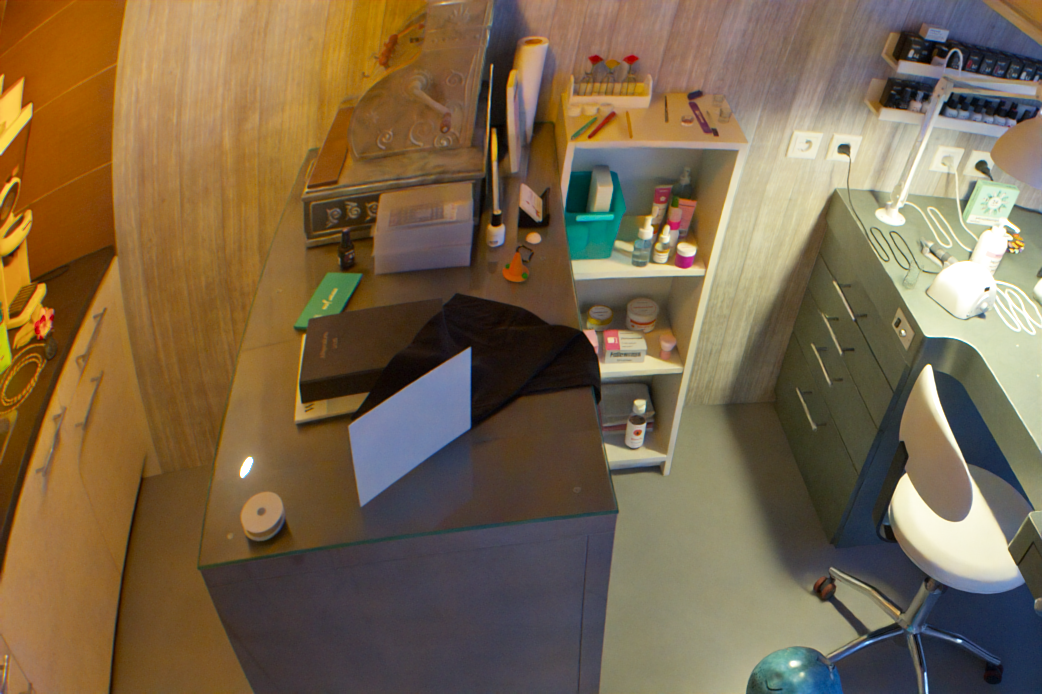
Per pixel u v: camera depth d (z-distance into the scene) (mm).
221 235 1457
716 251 1964
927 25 1863
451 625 1207
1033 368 2008
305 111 1352
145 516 1766
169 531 1785
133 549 1696
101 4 588
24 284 973
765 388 2797
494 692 1391
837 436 2434
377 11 1254
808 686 1807
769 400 2848
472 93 1271
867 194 2277
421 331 1157
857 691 2322
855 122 2093
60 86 668
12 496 821
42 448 984
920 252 2165
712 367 2633
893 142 2190
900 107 2000
